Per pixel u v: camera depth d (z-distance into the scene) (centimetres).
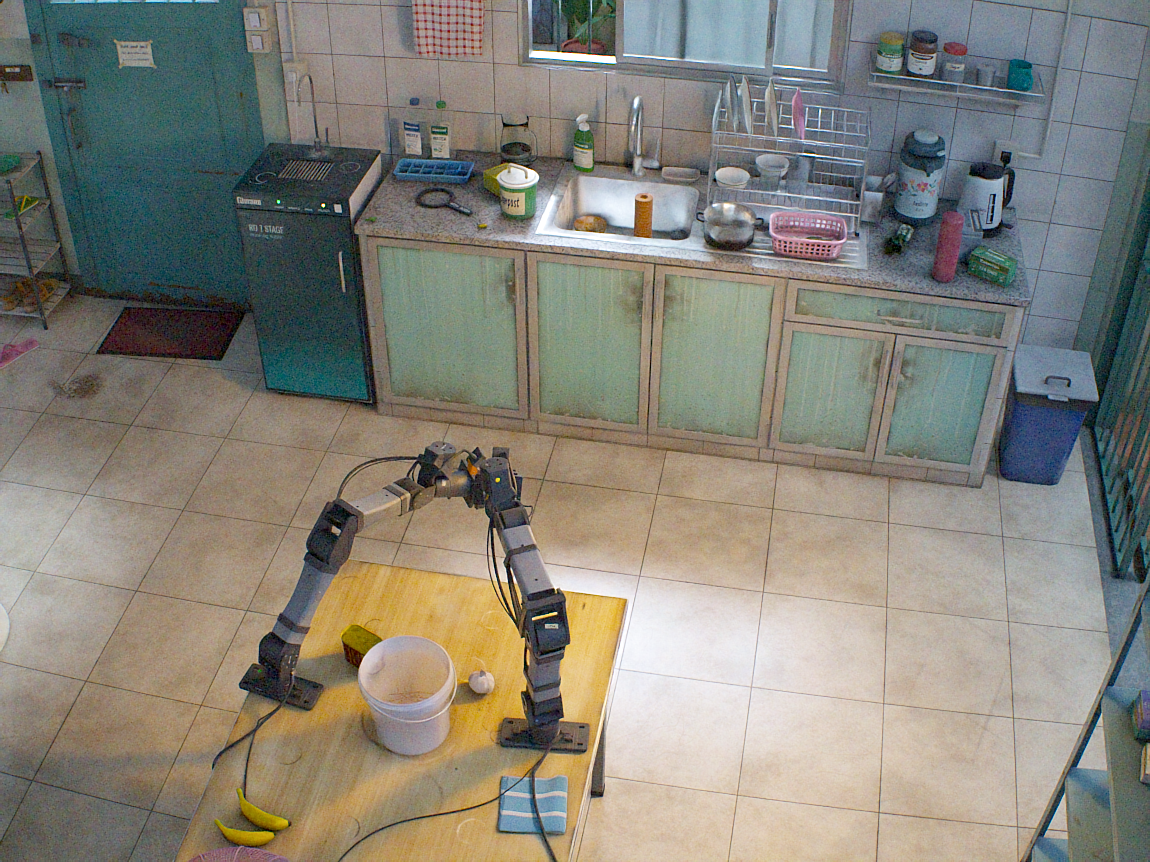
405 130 462.9
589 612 312.7
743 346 437.5
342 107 472.8
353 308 461.1
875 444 452.1
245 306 542.1
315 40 457.0
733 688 389.2
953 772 363.3
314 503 451.8
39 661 393.0
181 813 351.3
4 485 457.5
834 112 438.6
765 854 343.6
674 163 463.0
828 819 352.1
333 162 452.3
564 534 440.6
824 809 354.7
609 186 459.9
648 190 458.0
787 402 448.5
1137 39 398.0
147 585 420.1
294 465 467.3
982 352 420.0
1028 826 347.6
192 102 483.8
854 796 357.9
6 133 507.0
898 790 359.1
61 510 447.6
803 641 403.5
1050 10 399.4
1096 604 413.5
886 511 449.2
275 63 466.7
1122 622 406.2
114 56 476.2
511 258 432.7
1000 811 352.0
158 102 486.3
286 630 284.5
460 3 430.8
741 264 415.5
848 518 446.5
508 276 437.5
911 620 409.7
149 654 397.0
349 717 287.4
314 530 285.3
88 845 341.0
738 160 457.4
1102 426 483.6
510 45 445.4
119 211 522.9
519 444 476.7
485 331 453.7
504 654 302.4
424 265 440.9
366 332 472.4
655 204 460.7
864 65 425.5
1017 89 406.2
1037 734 372.9
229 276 533.9
